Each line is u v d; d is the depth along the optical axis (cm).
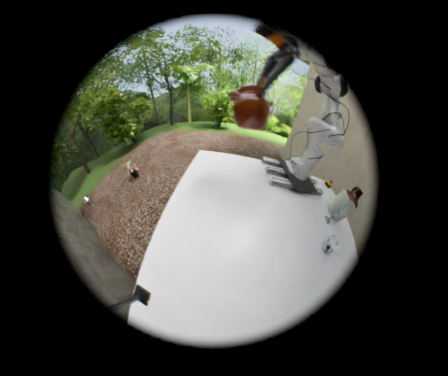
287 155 180.9
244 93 14.6
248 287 12.9
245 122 18.9
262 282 13.3
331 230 17.0
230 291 12.6
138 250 58.2
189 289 12.7
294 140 147.8
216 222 28.9
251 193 37.9
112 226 66.0
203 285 14.1
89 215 57.5
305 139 110.4
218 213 31.3
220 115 307.1
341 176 38.1
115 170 154.4
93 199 82.8
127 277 28.3
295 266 13.8
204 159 55.3
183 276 15.5
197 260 19.7
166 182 131.8
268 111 15.3
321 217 24.5
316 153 25.4
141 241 66.5
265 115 15.9
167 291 10.9
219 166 50.6
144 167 159.7
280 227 26.0
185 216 29.9
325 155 66.0
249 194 37.5
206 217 30.1
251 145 246.3
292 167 44.6
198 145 226.4
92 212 64.4
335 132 12.0
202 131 327.3
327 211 25.8
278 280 12.3
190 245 22.9
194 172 46.5
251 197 36.4
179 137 279.8
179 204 33.1
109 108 87.9
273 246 21.4
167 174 144.9
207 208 32.6
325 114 13.9
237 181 42.8
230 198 36.0
